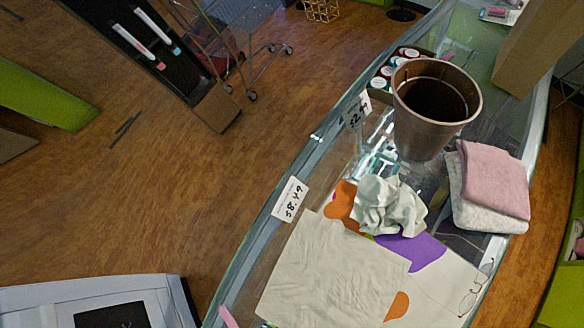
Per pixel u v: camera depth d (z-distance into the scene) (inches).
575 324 33.15
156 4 67.40
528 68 13.69
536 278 52.01
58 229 53.99
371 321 15.00
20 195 55.57
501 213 14.76
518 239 53.36
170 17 66.72
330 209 16.03
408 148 14.73
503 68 15.33
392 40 62.24
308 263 15.50
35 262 52.47
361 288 15.29
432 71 11.93
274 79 59.99
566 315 37.39
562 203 54.74
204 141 57.40
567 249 48.72
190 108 40.78
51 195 55.65
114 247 53.12
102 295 26.32
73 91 61.36
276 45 62.67
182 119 59.09
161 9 67.15
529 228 53.74
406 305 15.18
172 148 57.54
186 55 32.42
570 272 42.67
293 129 57.29
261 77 60.30
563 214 54.30
